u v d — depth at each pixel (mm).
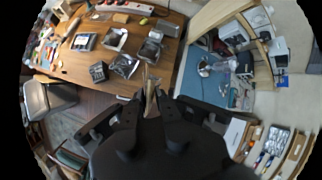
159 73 439
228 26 230
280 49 177
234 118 787
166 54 447
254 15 124
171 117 53
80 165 410
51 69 153
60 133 521
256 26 160
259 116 802
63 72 210
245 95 768
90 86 314
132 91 396
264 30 148
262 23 129
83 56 282
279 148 291
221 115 58
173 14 446
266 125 651
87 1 159
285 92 452
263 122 712
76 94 717
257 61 643
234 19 197
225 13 194
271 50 239
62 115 598
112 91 360
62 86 454
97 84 329
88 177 329
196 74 515
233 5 152
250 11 121
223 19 218
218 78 589
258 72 684
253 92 916
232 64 305
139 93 105
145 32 398
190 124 54
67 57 230
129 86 390
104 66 306
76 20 185
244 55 572
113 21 323
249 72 525
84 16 228
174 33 442
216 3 234
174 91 488
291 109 322
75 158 443
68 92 554
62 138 528
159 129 51
